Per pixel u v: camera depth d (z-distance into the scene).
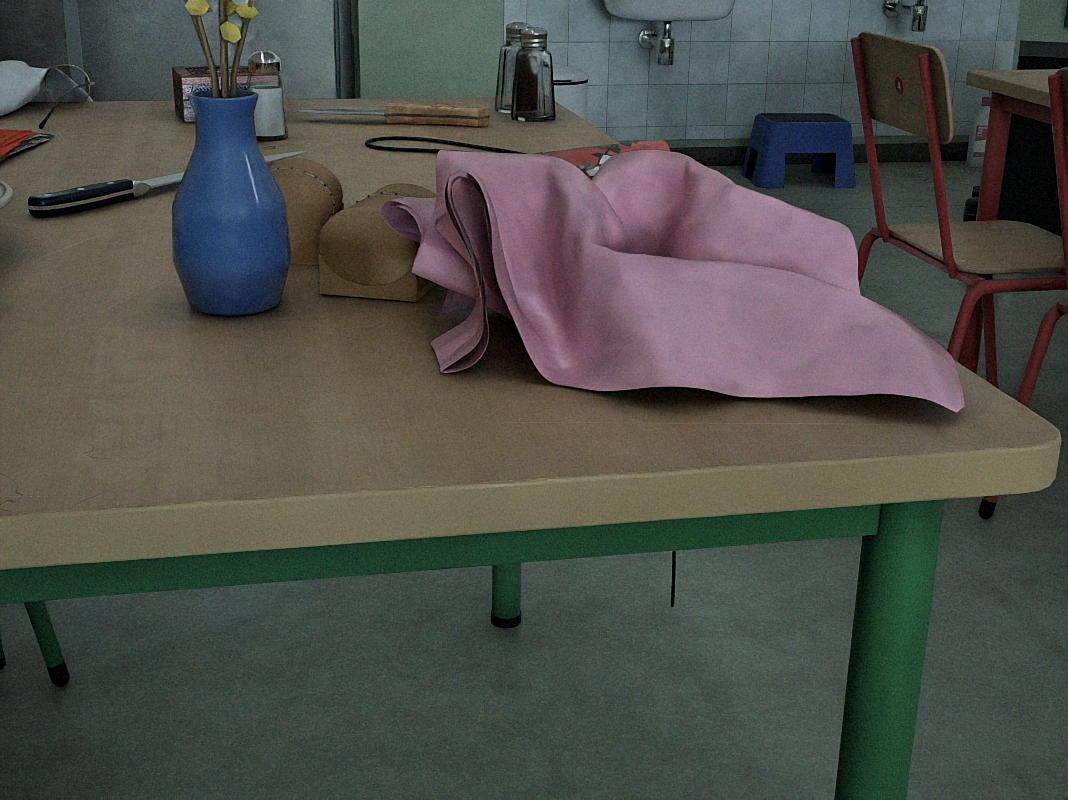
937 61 2.207
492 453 0.656
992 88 2.637
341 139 1.454
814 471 0.656
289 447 0.658
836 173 4.867
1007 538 2.242
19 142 1.349
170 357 0.779
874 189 2.556
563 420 0.699
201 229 0.827
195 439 0.666
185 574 0.661
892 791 0.783
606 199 0.825
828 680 1.827
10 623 1.926
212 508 0.599
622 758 1.654
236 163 0.827
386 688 1.788
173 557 0.657
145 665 1.830
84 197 1.112
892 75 2.382
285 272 0.862
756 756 1.663
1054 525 2.291
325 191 0.991
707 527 0.712
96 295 0.892
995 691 1.809
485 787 1.596
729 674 1.836
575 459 0.651
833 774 1.632
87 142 1.409
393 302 0.890
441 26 4.859
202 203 0.824
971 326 2.856
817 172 5.146
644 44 5.008
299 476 0.626
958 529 2.270
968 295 2.300
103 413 0.696
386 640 1.902
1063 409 2.812
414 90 4.913
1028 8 5.288
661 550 0.711
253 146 0.837
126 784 1.588
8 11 4.879
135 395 0.721
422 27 4.847
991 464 0.675
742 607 2.009
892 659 0.753
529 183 0.813
